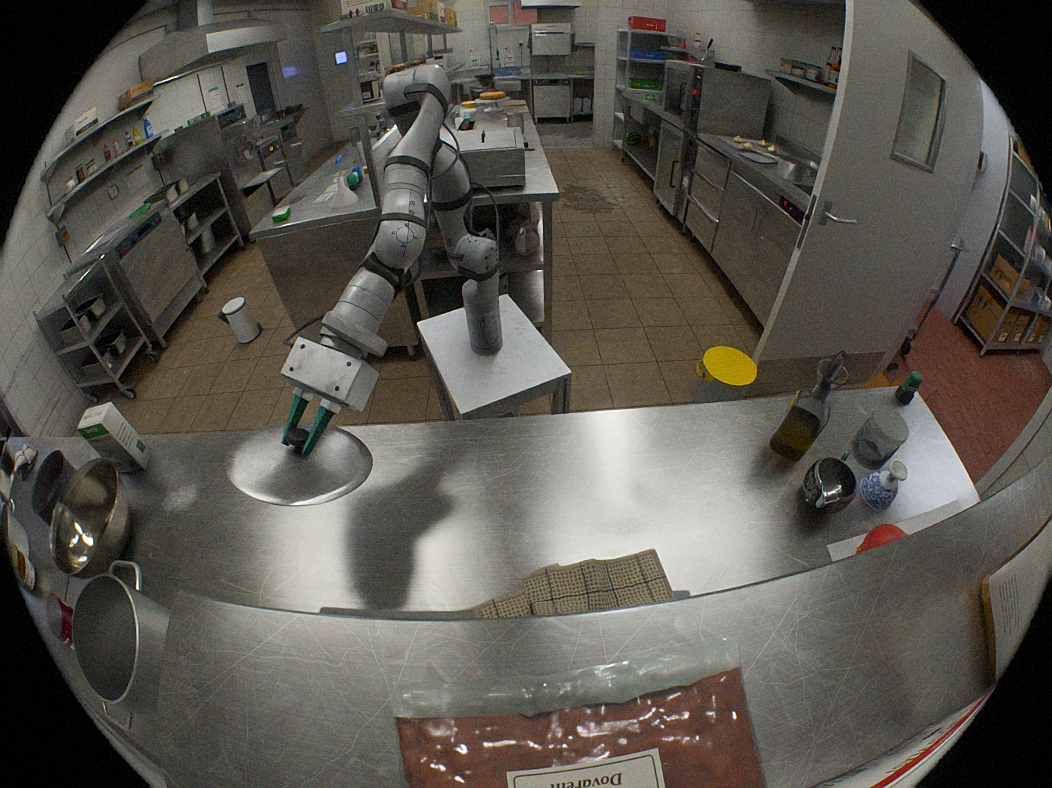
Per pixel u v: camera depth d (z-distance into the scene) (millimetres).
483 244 916
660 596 532
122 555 541
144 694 270
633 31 3543
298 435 495
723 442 720
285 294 1802
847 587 228
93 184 1838
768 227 1964
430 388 2088
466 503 656
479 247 914
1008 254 1893
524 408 1980
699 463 692
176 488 660
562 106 6220
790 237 1783
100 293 1954
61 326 1757
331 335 506
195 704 174
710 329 2362
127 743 234
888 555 238
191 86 2763
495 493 668
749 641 215
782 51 2103
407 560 588
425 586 560
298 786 151
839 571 237
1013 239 1601
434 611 530
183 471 690
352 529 622
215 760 148
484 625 234
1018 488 243
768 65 2332
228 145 2861
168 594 508
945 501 575
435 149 667
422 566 582
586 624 233
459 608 538
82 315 1719
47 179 1163
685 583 549
